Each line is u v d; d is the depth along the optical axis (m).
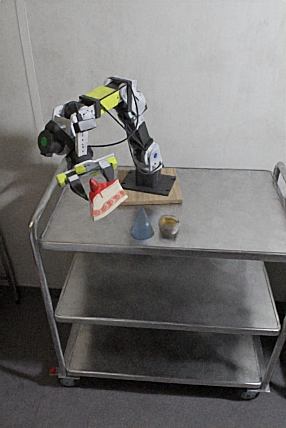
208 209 1.228
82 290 1.391
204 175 1.411
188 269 1.475
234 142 1.426
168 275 1.449
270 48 1.223
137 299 1.352
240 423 1.486
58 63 1.311
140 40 1.245
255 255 1.056
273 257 1.055
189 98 1.343
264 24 1.183
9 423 1.490
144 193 1.280
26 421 1.498
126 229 1.145
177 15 1.191
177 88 1.326
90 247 1.093
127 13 1.200
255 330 1.244
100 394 1.598
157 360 1.523
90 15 1.212
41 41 1.272
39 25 1.242
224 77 1.291
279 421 1.486
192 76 1.298
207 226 1.153
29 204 1.682
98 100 0.957
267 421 1.488
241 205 1.245
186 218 1.188
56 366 1.709
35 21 1.235
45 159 1.538
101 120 1.420
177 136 1.431
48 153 0.936
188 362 1.514
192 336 1.616
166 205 1.250
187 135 1.425
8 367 1.703
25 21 1.236
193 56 1.260
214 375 1.466
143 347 1.574
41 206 1.152
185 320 1.275
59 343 1.399
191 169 1.451
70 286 1.408
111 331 1.641
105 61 1.294
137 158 1.243
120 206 1.248
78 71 1.321
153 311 1.307
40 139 0.936
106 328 1.654
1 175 1.604
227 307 1.319
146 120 1.405
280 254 1.047
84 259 1.529
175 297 1.358
